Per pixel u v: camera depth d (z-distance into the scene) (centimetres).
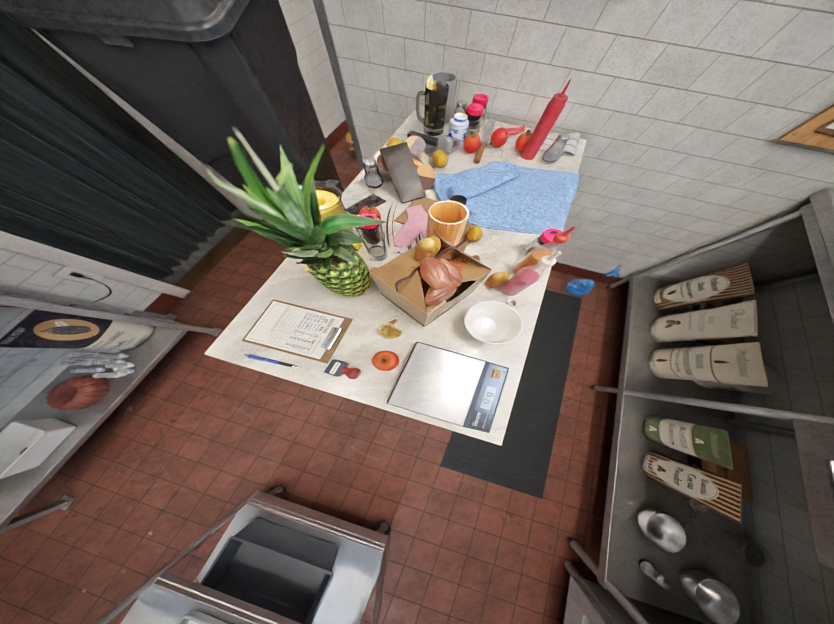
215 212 156.4
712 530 90.4
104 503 102.8
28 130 86.5
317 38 150.0
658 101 64.6
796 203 79.5
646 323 124.8
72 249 106.2
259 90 69.5
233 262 154.2
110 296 112.4
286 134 84.8
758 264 108.7
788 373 99.8
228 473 108.9
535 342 140.0
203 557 97.2
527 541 103.4
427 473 112.0
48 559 95.1
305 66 150.8
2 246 80.0
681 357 103.0
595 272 151.0
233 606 57.3
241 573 82.3
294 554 77.4
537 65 64.4
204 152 91.2
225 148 88.0
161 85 66.3
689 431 88.7
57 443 93.5
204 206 149.7
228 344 45.8
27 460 87.3
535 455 116.4
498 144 71.0
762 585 83.3
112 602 91.1
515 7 55.7
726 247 104.5
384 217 60.4
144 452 110.8
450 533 103.5
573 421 123.8
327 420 119.3
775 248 98.2
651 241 113.2
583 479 113.6
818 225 70.9
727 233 97.7
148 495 104.5
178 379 124.3
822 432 55.5
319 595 75.9
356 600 81.0
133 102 72.5
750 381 82.7
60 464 93.3
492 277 51.0
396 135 74.2
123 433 113.6
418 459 114.1
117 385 104.2
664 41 54.4
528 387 129.3
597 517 107.9
